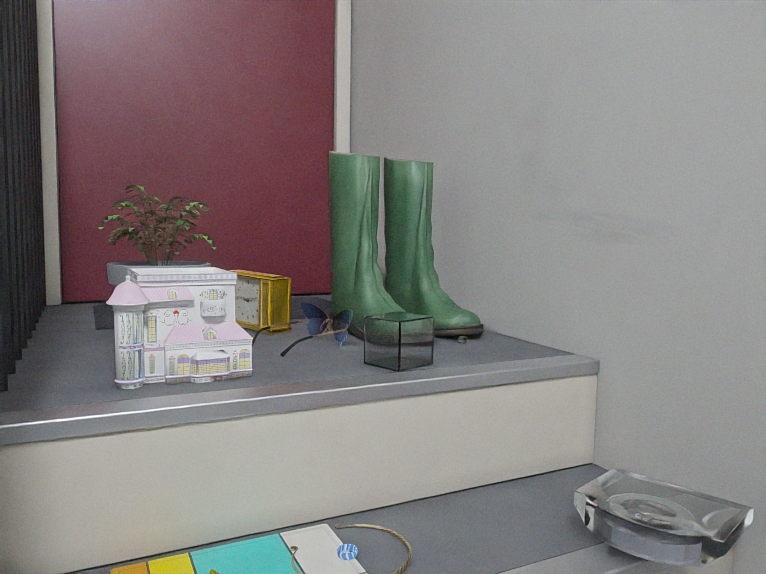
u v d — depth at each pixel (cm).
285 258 185.6
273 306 119.1
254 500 76.4
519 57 117.4
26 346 103.0
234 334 84.7
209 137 172.6
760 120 76.1
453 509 84.6
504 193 122.6
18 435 63.8
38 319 129.6
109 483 68.6
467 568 69.9
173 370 80.9
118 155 162.6
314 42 183.7
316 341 113.1
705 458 84.0
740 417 79.4
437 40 144.0
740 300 79.0
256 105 177.7
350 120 191.6
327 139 188.2
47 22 151.4
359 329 115.7
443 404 87.8
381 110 171.7
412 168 127.6
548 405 96.8
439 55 143.4
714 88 81.5
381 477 84.3
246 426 75.1
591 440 101.7
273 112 180.0
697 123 83.9
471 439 90.6
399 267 131.7
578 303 105.0
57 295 157.6
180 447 71.7
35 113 142.5
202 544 74.0
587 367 99.3
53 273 156.8
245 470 75.5
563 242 107.9
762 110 75.8
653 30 89.9
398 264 132.1
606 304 99.3
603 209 99.4
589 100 101.5
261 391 77.8
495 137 124.8
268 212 182.0
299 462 78.6
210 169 173.4
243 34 174.3
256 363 94.0
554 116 109.1
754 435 77.8
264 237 182.1
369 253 119.6
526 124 116.0
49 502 66.0
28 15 131.9
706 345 83.5
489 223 127.4
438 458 88.2
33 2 140.9
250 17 174.7
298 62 182.1
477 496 88.9
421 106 151.5
